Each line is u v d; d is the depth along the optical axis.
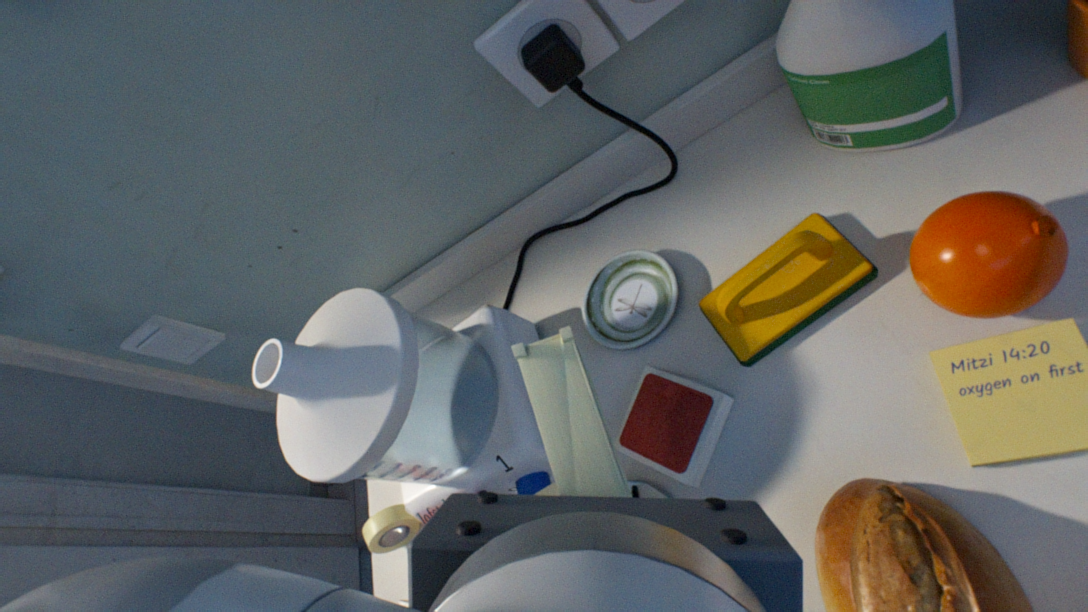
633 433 0.496
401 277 0.706
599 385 0.560
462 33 0.449
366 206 0.591
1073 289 0.375
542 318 0.625
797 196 0.499
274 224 0.588
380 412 0.417
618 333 0.552
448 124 0.521
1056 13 0.425
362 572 1.951
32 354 0.678
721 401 0.464
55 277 0.595
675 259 0.551
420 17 0.432
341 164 0.538
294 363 0.419
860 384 0.430
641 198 0.594
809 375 0.452
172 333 0.698
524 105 0.519
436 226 0.637
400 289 0.703
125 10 0.390
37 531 1.370
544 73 0.452
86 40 0.402
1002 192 0.360
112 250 0.577
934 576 0.319
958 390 0.385
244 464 1.976
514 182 0.601
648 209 0.585
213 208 0.555
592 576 0.092
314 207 0.578
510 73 0.476
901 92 0.399
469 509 0.168
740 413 0.475
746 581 0.135
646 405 0.496
